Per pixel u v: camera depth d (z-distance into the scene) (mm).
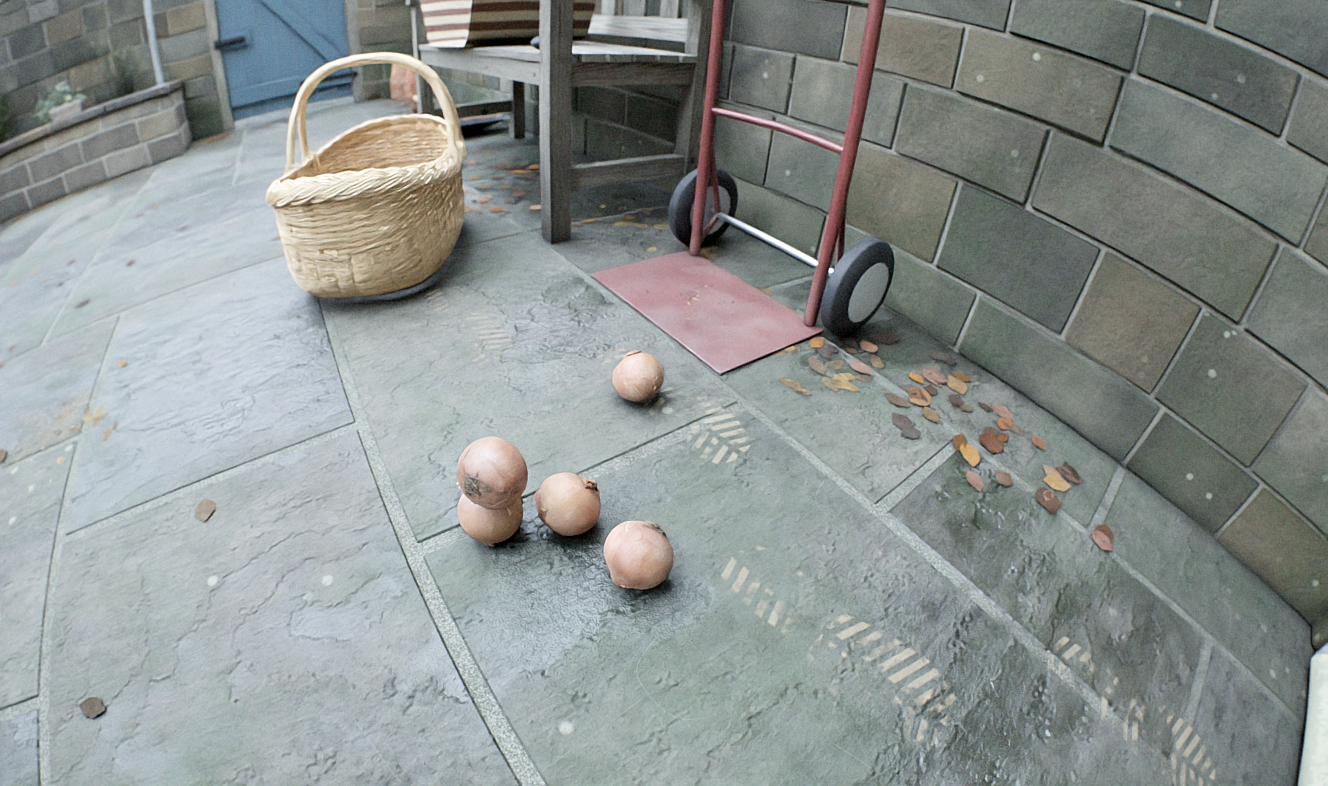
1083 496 693
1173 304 604
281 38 2676
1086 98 605
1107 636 500
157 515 550
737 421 787
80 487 557
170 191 1731
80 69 1880
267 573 520
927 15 769
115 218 1512
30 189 1758
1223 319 541
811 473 712
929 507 671
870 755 420
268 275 1086
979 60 726
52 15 1556
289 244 859
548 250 1221
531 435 736
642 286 1083
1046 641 504
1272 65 343
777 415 804
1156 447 685
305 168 1030
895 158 951
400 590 531
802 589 569
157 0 1986
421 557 571
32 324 897
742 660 501
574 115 1877
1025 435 799
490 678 468
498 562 574
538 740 425
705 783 403
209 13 2262
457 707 441
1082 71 591
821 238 1191
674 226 1190
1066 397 814
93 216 1570
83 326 898
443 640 495
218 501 586
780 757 422
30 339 843
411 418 745
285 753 373
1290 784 275
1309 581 450
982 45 709
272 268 1115
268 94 2831
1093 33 549
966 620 534
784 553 608
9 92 1601
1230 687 408
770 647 513
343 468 658
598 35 1586
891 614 544
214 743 360
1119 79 548
